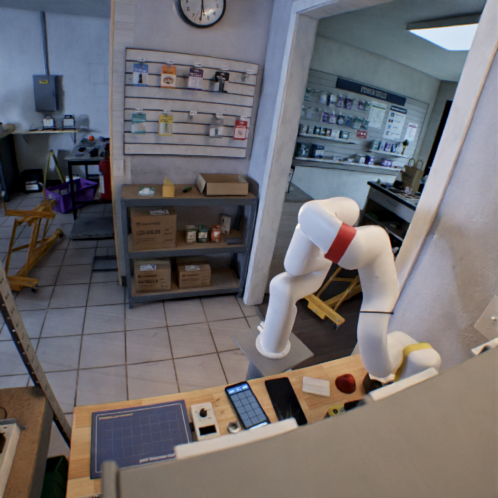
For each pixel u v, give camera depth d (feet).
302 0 4.406
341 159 13.027
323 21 8.240
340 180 14.158
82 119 12.573
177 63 5.572
